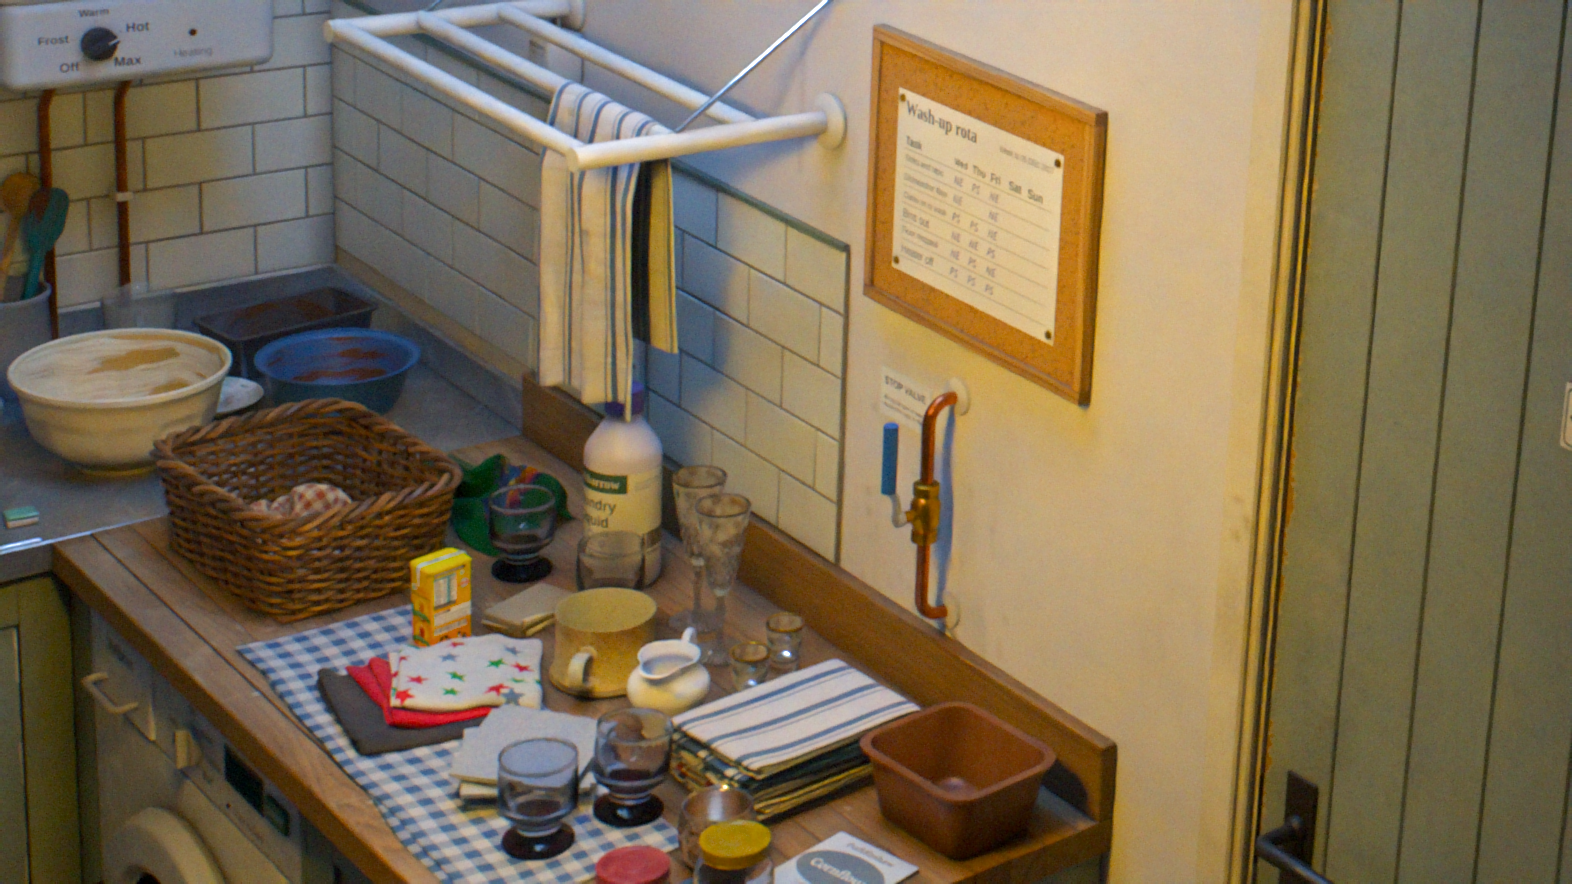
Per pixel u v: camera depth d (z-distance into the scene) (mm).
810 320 3151
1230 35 2582
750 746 2801
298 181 4009
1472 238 2390
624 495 3227
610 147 2874
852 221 3082
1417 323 2453
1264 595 2635
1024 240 2830
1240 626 2648
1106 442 2797
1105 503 2811
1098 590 2838
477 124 3690
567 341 3125
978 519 2978
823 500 3180
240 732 2888
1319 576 2590
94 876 3378
